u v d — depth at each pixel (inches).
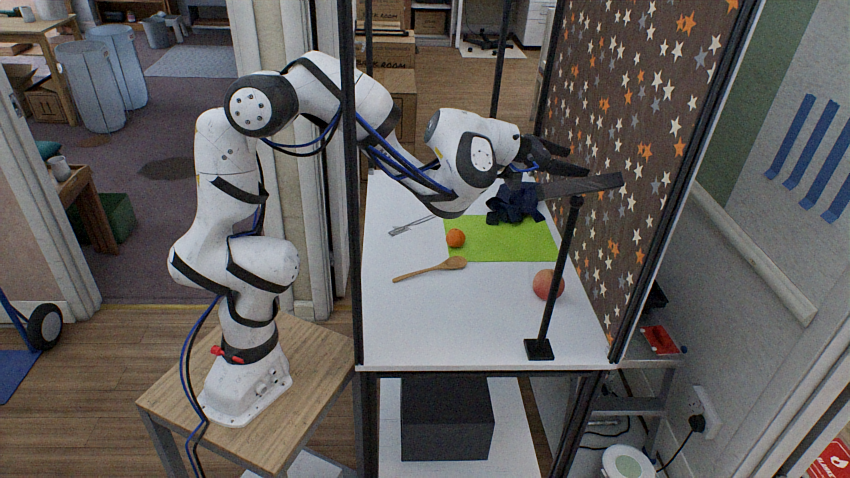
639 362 65.30
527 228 63.46
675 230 73.96
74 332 91.84
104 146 149.50
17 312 83.23
